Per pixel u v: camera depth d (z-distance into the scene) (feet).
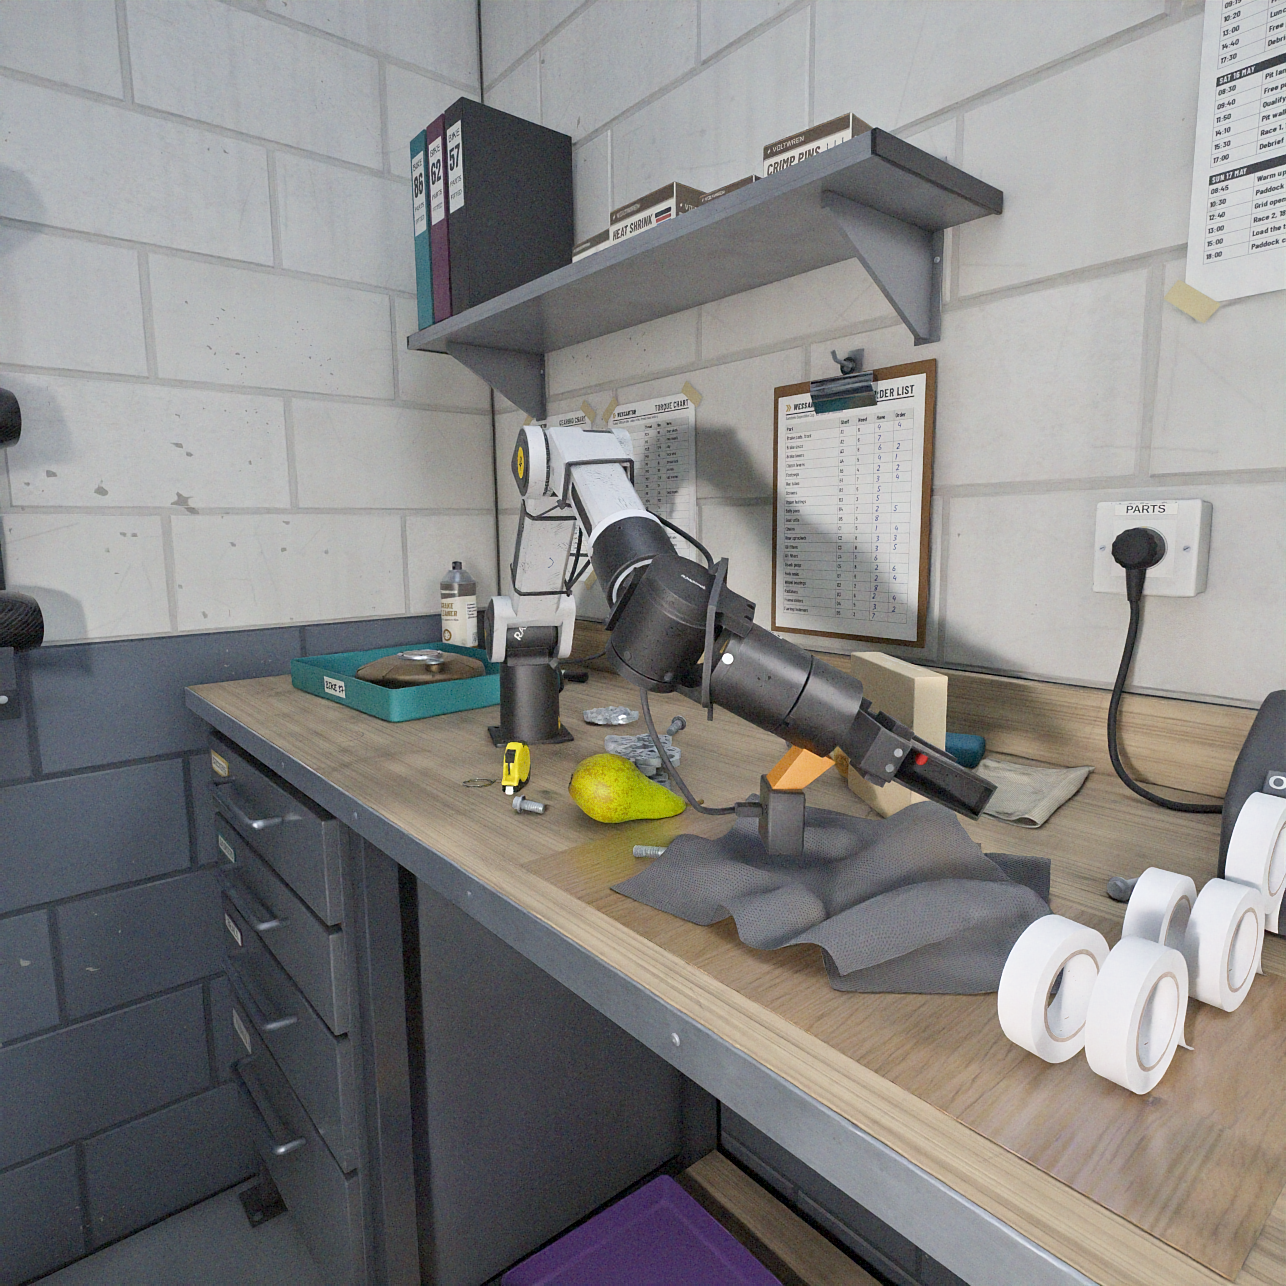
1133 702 2.520
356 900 2.928
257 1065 4.023
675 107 3.886
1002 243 2.767
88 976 4.251
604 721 3.303
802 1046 1.264
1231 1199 0.963
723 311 3.772
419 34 4.888
